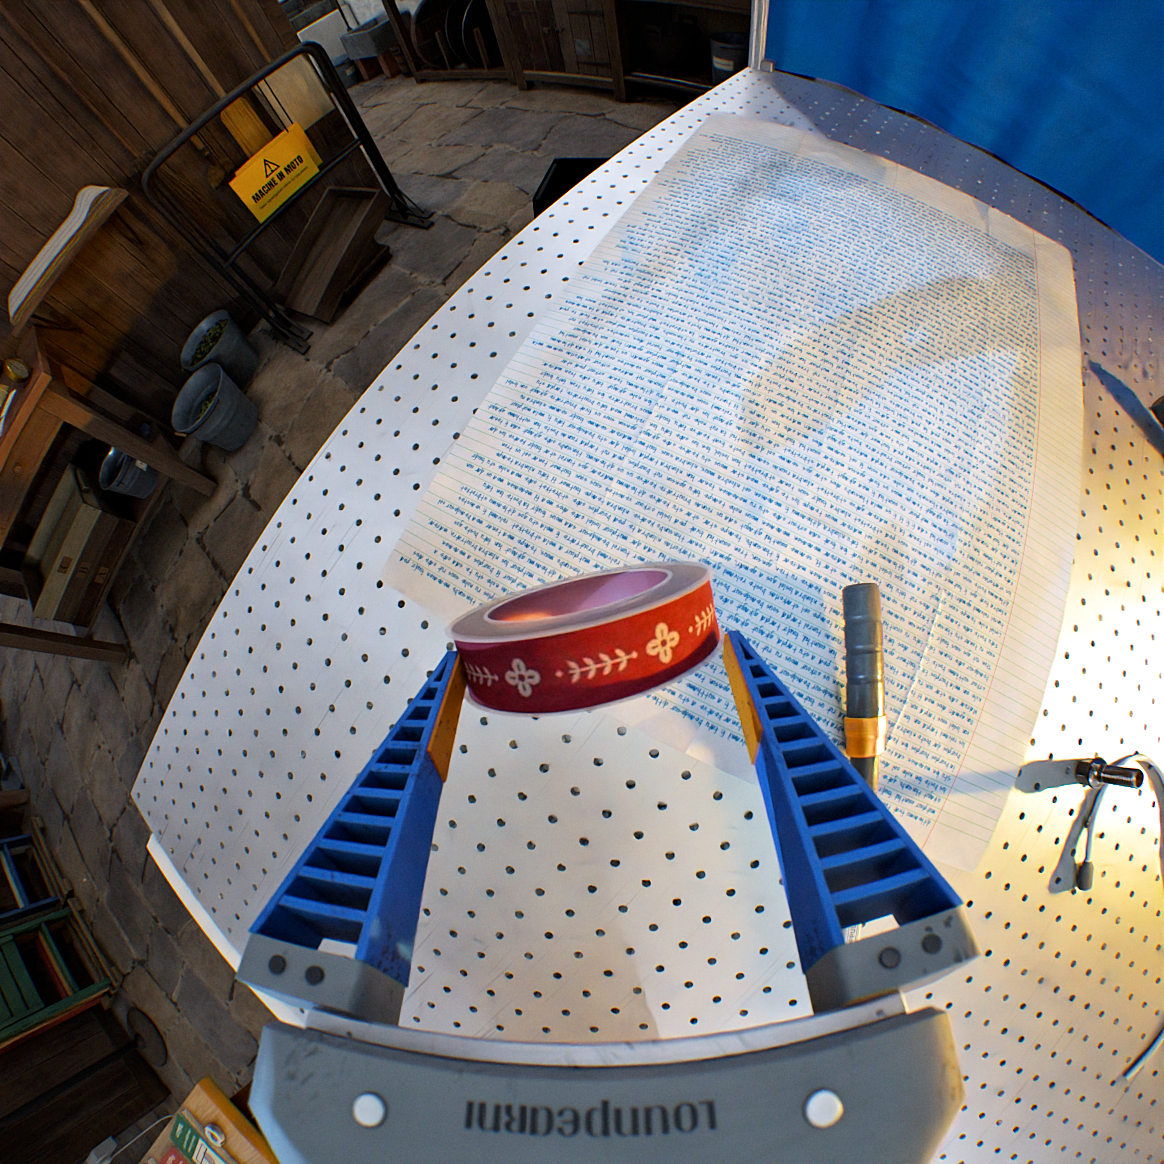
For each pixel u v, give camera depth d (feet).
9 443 2.420
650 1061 0.192
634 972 0.836
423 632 1.110
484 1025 0.830
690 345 1.203
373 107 7.737
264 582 1.219
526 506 1.150
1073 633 0.852
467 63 6.701
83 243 2.433
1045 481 0.959
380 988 0.242
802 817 0.319
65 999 2.710
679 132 1.498
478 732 1.033
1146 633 0.794
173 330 4.707
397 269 5.571
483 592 1.113
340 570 1.186
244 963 0.218
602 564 1.089
